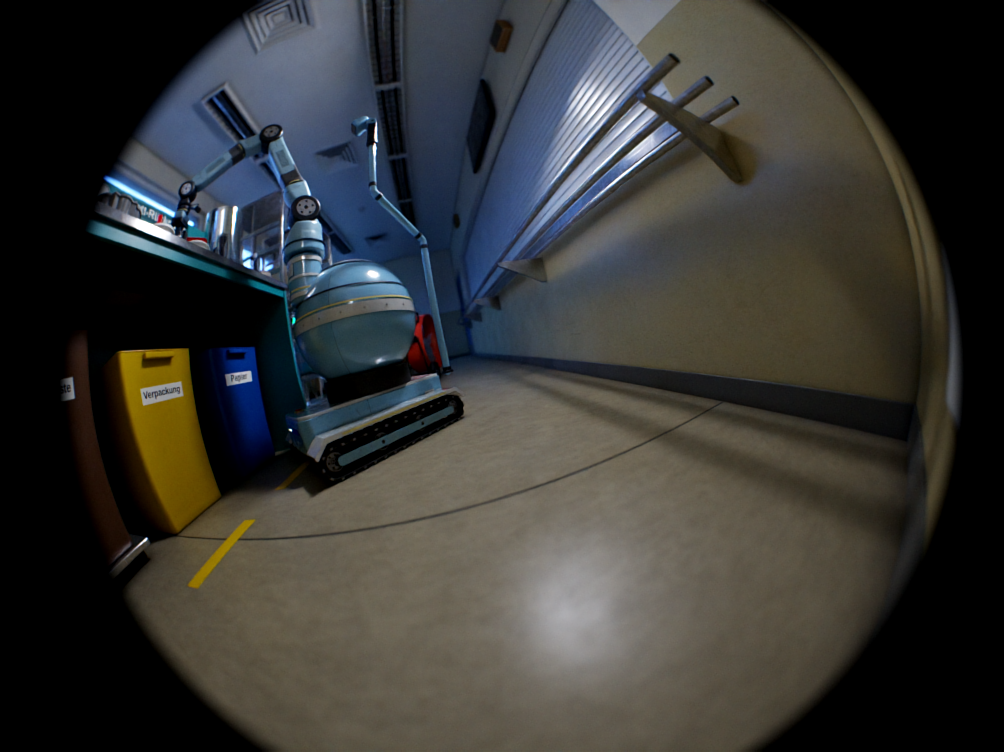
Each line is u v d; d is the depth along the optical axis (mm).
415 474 673
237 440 722
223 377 691
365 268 842
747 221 447
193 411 492
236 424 737
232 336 941
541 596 259
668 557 261
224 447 670
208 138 709
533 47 855
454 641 202
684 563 241
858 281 209
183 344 672
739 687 61
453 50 1194
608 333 1236
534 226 1891
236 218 609
